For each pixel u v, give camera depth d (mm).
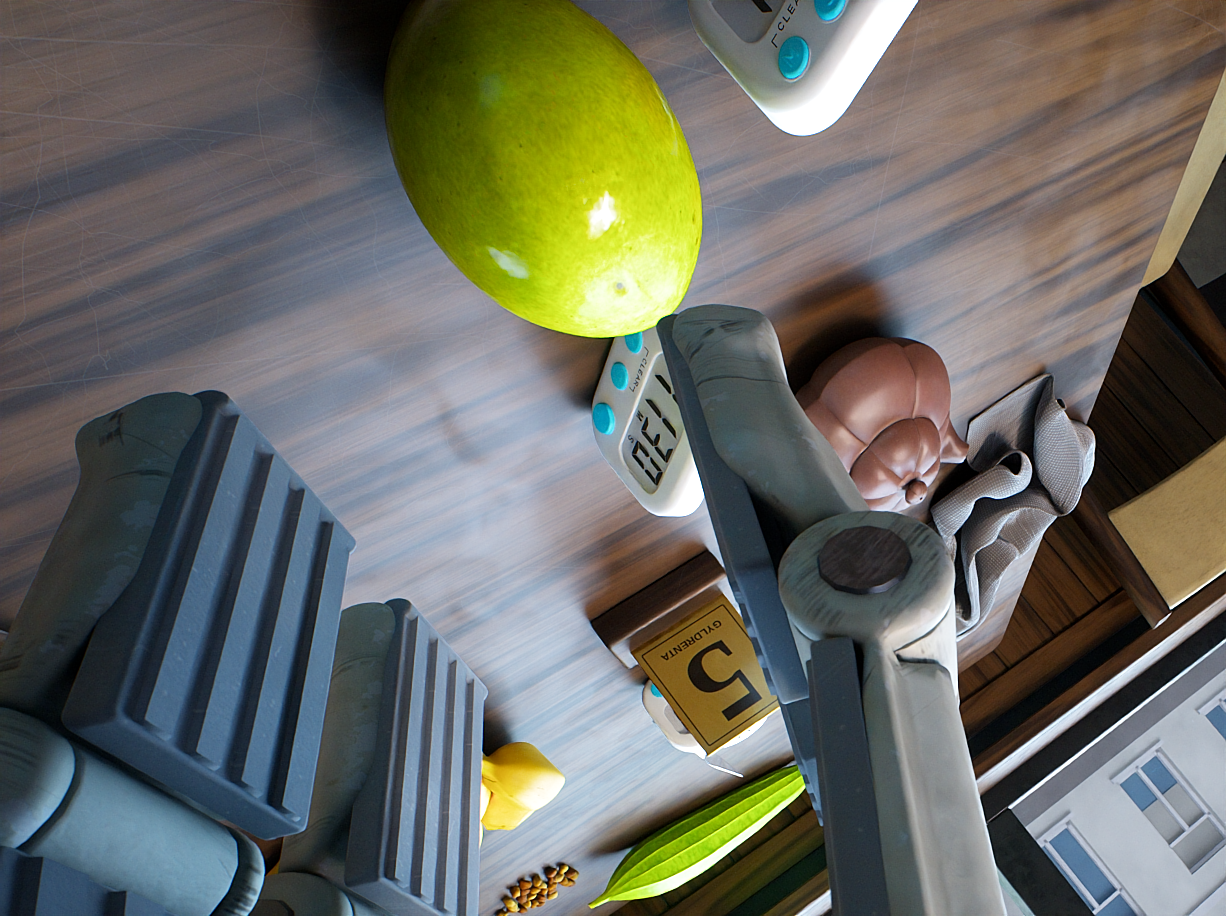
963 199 349
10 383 191
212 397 79
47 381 195
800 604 64
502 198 176
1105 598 1169
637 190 186
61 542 68
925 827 56
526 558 351
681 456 288
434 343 249
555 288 193
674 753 631
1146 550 1082
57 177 169
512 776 412
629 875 709
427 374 256
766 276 313
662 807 711
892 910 50
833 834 53
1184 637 1293
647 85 186
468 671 117
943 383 387
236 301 207
